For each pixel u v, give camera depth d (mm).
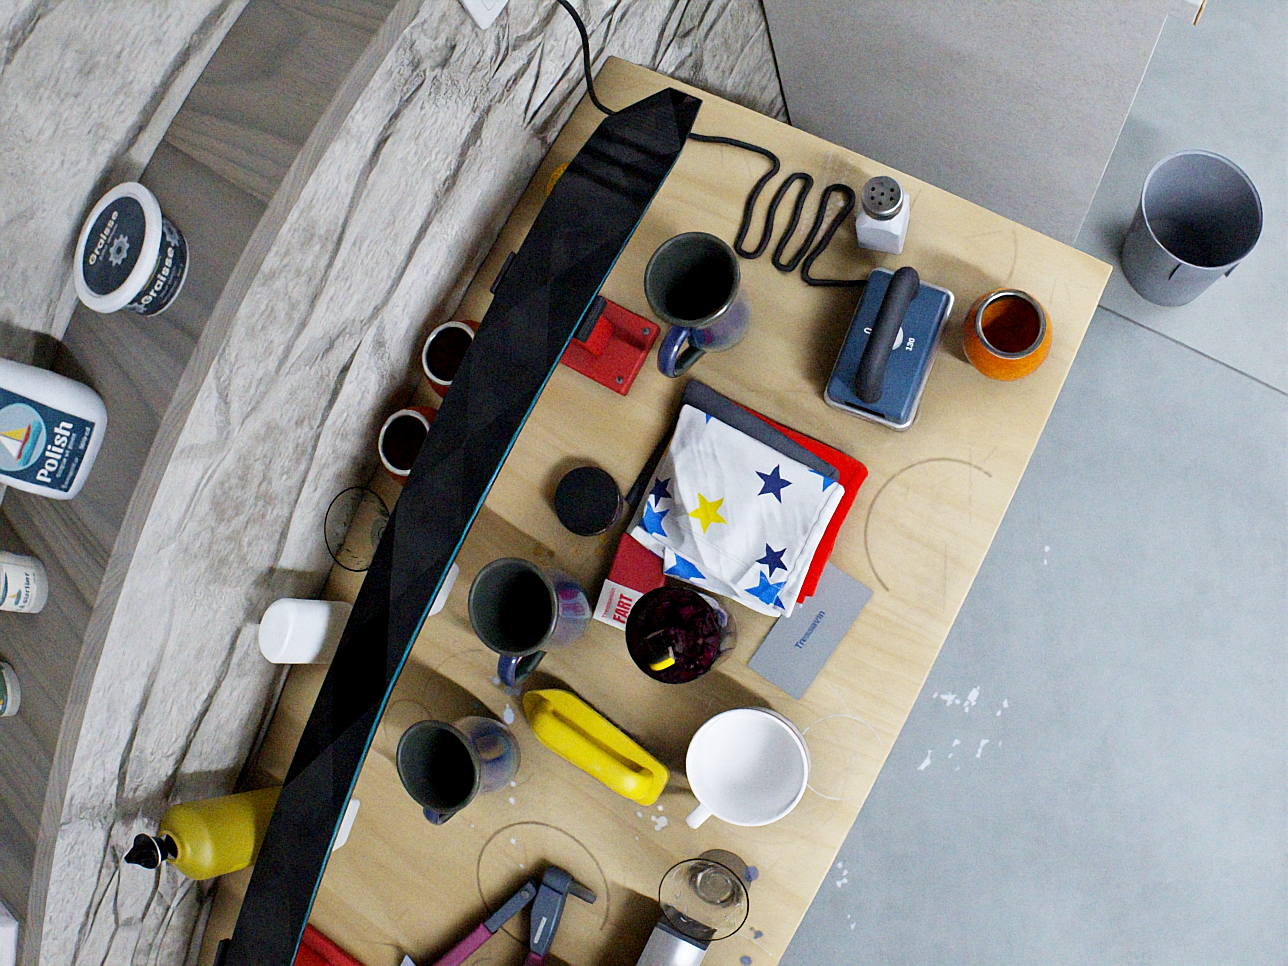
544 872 847
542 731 810
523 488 954
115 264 438
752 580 897
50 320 467
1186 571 1697
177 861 627
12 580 398
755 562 898
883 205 924
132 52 461
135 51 463
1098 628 1675
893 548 935
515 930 828
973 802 1596
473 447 824
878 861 1568
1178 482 1741
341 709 758
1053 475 1749
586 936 828
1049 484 1745
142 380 471
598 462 961
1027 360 903
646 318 1000
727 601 923
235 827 710
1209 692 1637
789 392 977
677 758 882
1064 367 979
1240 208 1670
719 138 1046
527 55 931
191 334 478
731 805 840
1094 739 1621
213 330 486
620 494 935
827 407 973
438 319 983
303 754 745
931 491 949
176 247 475
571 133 1059
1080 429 1770
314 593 915
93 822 593
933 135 1577
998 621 1682
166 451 474
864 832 1584
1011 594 1695
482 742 782
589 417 973
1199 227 1838
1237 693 1634
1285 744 1604
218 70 528
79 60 419
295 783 737
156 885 702
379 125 757
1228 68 1968
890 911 1542
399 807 861
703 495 915
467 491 813
